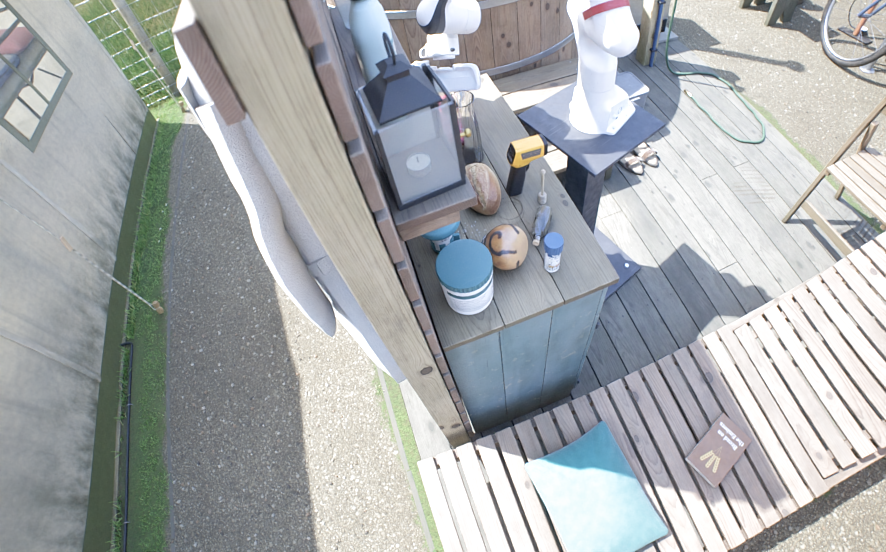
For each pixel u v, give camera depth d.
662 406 1.344
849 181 1.559
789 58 2.727
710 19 3.075
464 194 0.680
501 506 1.254
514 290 1.017
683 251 2.001
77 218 2.032
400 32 1.993
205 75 0.334
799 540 1.287
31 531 1.294
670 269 1.961
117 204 2.442
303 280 0.723
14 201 1.643
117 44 4.007
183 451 1.772
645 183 2.248
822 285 1.351
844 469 1.138
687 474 1.215
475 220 1.139
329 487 1.641
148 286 2.320
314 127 0.419
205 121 0.540
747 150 2.289
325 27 0.473
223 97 0.355
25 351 1.497
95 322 1.955
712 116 2.466
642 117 1.346
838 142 2.248
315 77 0.392
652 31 2.583
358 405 1.818
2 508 1.238
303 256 0.748
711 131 2.399
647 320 1.846
